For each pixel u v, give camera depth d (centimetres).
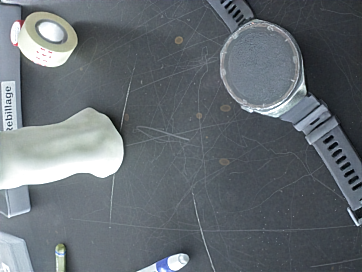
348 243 18.2
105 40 28.6
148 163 27.3
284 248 21.0
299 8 18.2
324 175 18.8
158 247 28.1
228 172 22.9
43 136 24.3
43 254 42.1
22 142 22.8
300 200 19.9
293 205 20.3
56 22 30.1
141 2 25.5
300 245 20.2
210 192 24.0
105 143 27.6
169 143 25.7
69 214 36.0
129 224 29.9
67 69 32.6
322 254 19.3
